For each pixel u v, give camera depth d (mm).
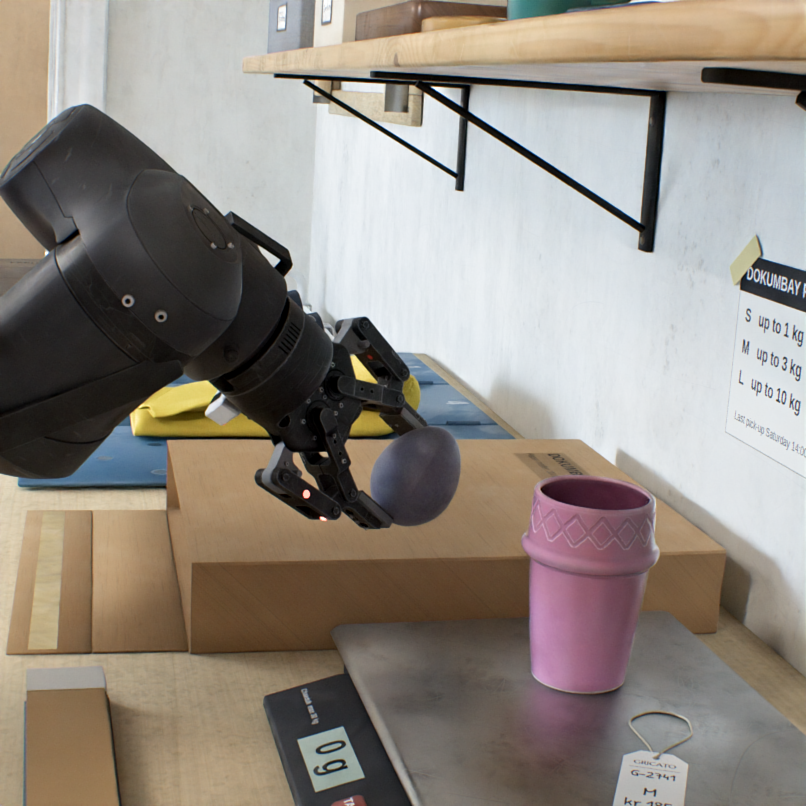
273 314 828
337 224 2870
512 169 1669
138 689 879
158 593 1043
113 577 1070
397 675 832
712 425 1123
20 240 4645
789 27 397
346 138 2777
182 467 1153
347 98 2659
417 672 838
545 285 1545
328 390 898
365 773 735
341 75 1632
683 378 1180
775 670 967
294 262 3224
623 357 1315
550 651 819
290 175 3175
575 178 1449
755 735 774
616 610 803
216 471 1147
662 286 1224
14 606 996
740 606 1068
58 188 727
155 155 789
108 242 692
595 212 1390
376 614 967
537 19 634
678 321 1190
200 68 3073
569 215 1467
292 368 847
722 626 1047
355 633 894
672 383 1202
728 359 1094
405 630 904
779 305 1006
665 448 1216
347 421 909
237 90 3103
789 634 990
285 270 874
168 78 3062
